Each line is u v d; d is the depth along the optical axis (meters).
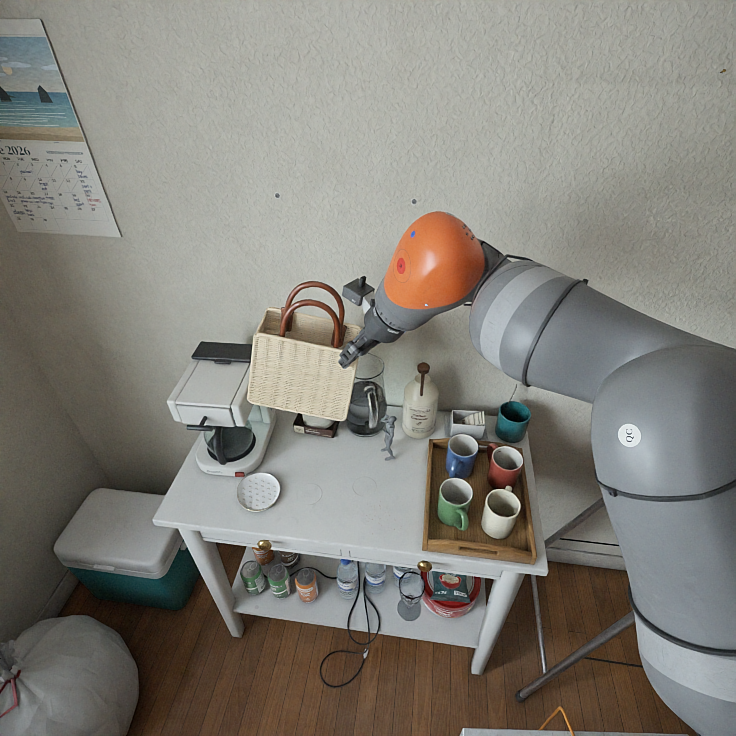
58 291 1.294
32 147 1.031
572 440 1.383
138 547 1.493
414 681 1.499
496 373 1.262
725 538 0.349
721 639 0.370
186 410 1.046
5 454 1.407
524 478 1.136
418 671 1.520
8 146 1.038
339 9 0.802
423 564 1.066
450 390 1.325
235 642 1.590
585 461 1.433
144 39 0.872
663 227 0.958
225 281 1.194
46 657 1.237
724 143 0.848
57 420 1.598
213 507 1.119
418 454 1.236
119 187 1.070
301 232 1.078
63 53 0.907
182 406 1.041
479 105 0.864
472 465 1.140
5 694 1.164
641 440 0.364
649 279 1.033
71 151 1.025
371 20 0.805
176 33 0.859
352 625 1.441
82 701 1.218
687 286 1.031
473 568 1.099
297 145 0.955
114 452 1.761
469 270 0.650
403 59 0.835
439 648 1.571
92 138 1.006
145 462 1.775
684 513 0.353
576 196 0.943
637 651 1.559
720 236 0.953
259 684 1.496
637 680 1.495
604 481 0.401
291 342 0.900
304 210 1.043
